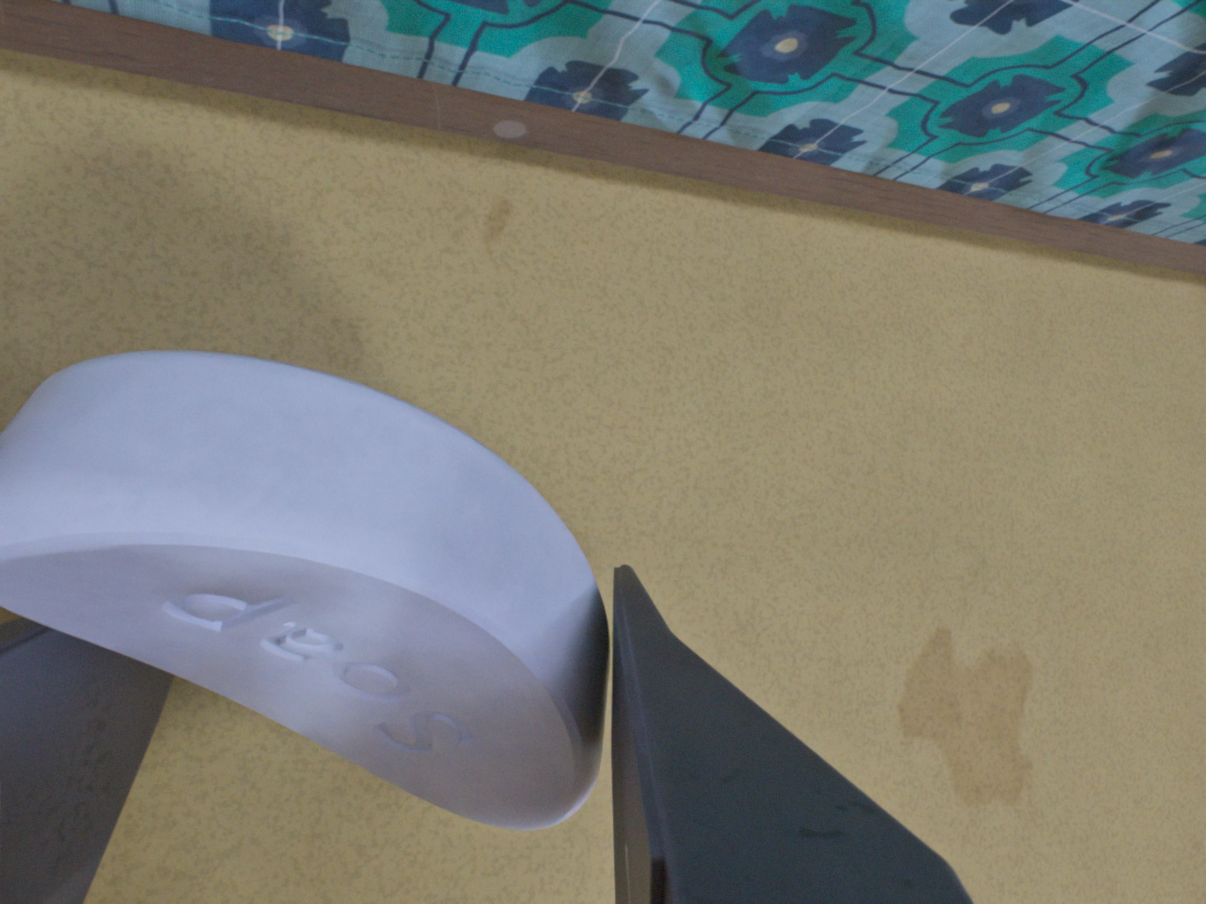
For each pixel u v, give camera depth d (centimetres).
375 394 9.5
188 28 17.8
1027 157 25.6
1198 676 36.8
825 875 5.6
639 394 26.3
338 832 20.7
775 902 5.4
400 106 21.3
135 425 7.9
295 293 22.1
